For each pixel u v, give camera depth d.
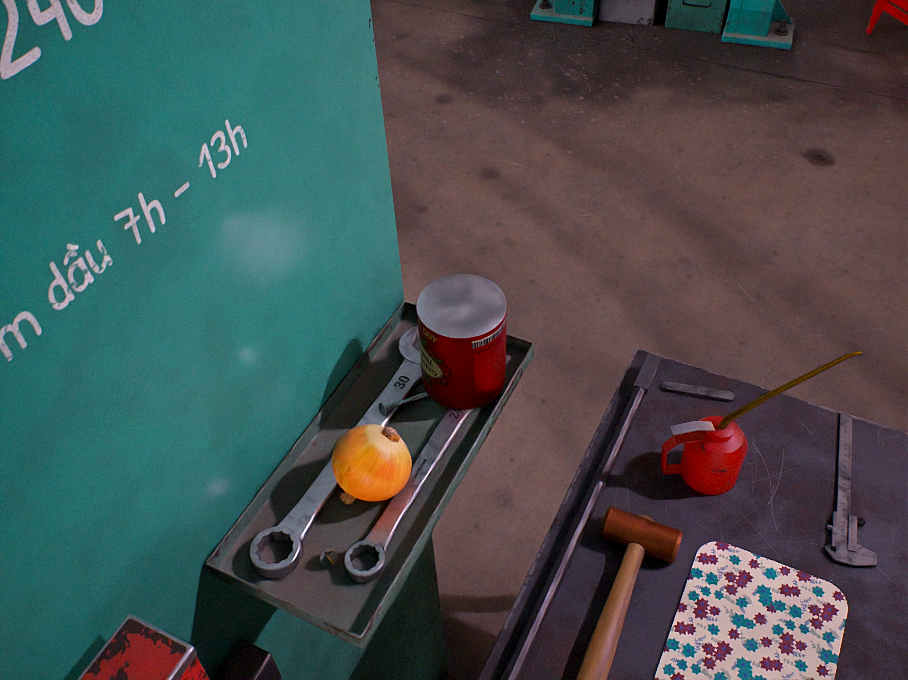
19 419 0.520
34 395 0.525
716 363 2.340
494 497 2.074
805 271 2.576
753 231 2.711
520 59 3.508
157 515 0.679
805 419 1.205
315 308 0.807
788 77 3.331
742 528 1.091
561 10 3.681
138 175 0.548
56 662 0.621
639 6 3.612
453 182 2.952
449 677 1.779
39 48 0.454
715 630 0.998
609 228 2.750
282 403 0.805
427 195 2.907
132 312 0.581
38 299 0.505
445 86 3.387
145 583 0.692
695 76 3.364
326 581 0.765
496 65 3.483
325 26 0.683
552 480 2.101
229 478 0.760
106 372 0.576
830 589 1.027
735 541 1.078
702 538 1.083
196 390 0.675
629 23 3.681
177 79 0.553
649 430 1.202
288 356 0.788
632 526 1.054
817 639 0.986
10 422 0.514
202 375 0.676
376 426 0.800
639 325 2.450
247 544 0.794
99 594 0.642
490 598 1.895
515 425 2.222
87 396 0.567
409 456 0.801
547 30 3.668
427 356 0.843
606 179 2.929
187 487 0.705
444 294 0.837
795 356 2.346
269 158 0.669
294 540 0.775
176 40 0.542
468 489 2.093
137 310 0.585
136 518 0.655
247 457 0.777
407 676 1.494
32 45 0.450
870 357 2.332
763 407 1.222
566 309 2.506
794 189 2.850
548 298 2.540
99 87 0.498
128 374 0.597
